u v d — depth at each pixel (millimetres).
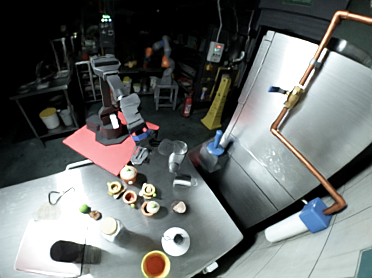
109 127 714
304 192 393
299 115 370
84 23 2937
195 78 2422
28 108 2227
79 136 741
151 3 3961
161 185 655
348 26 921
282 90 351
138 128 407
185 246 427
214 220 563
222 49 1967
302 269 201
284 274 230
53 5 5968
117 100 410
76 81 3354
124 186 618
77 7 6788
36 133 1468
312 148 353
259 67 446
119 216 517
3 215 382
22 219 401
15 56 2207
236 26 4423
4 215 384
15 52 2259
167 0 3191
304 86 334
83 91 2261
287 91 353
